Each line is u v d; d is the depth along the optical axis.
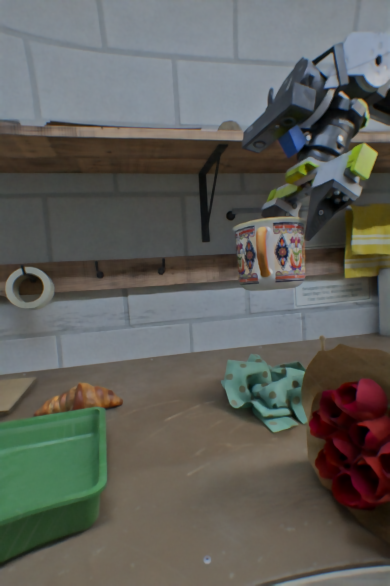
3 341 0.954
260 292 1.106
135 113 0.992
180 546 0.319
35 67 0.932
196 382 0.776
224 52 1.037
